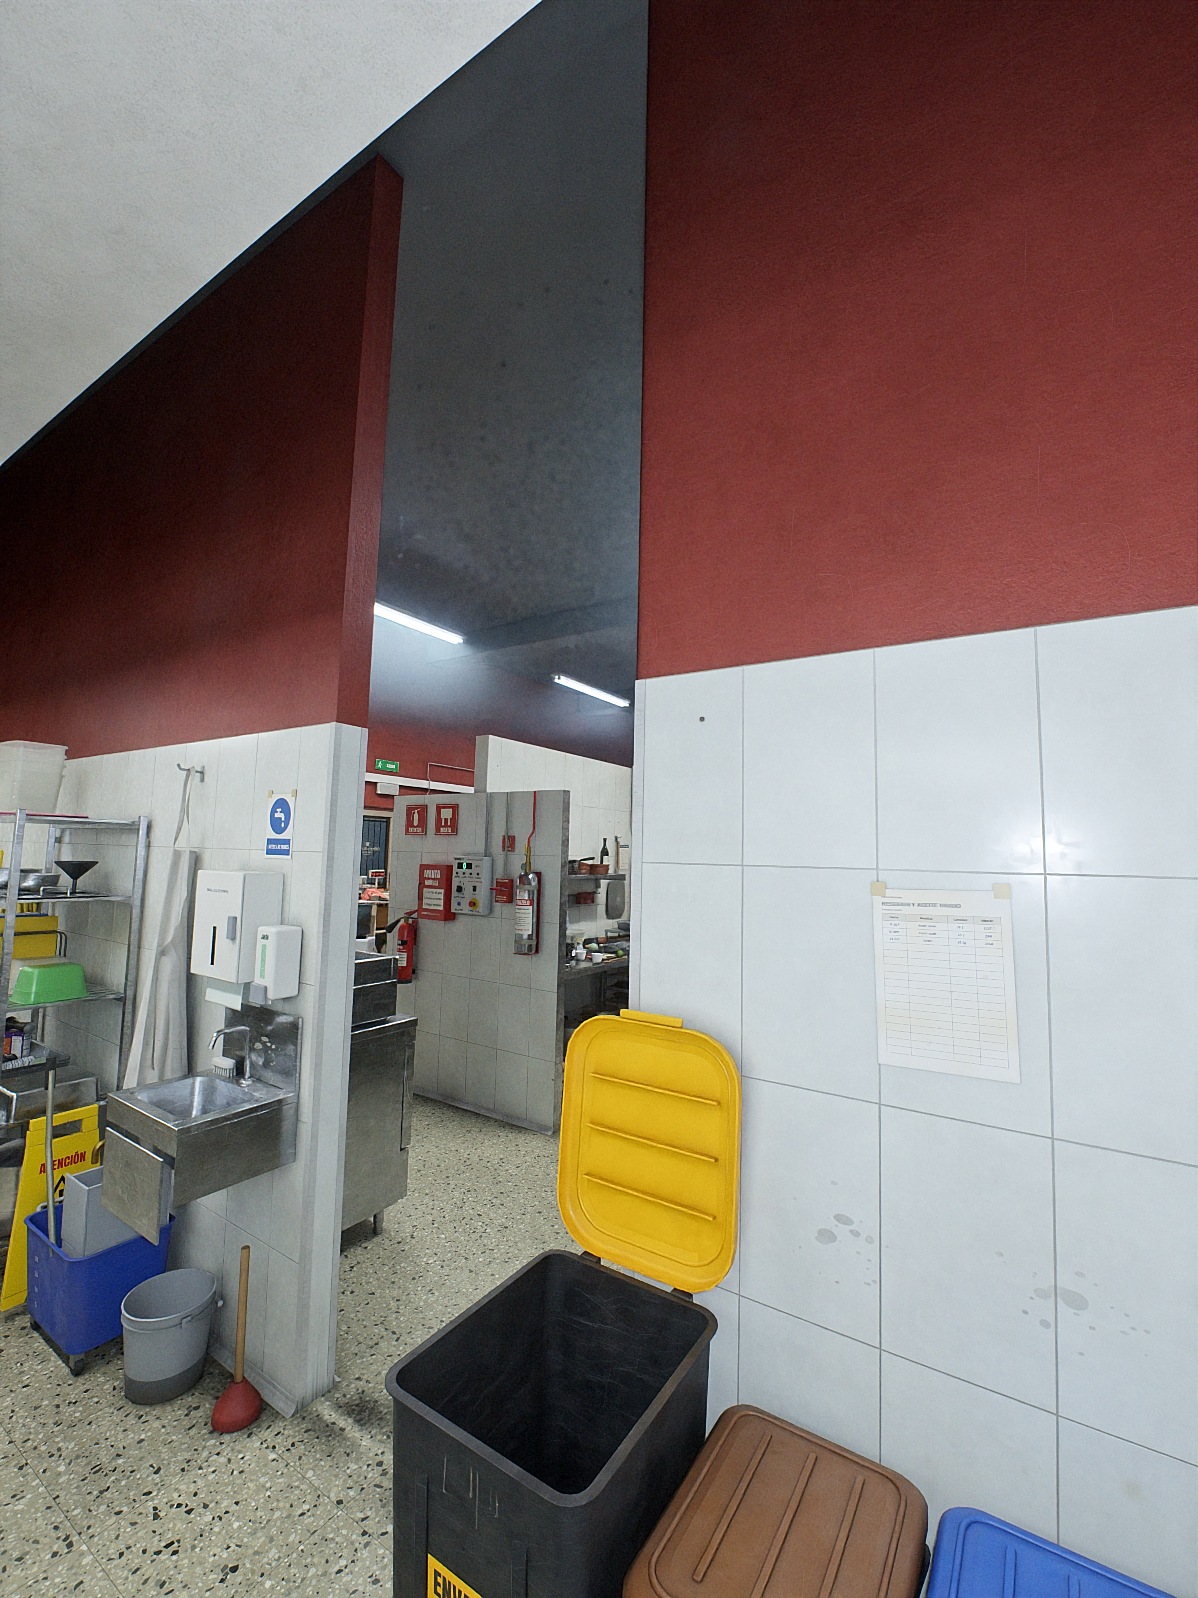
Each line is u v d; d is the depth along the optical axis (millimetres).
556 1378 1304
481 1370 1162
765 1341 1214
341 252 2348
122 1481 1653
